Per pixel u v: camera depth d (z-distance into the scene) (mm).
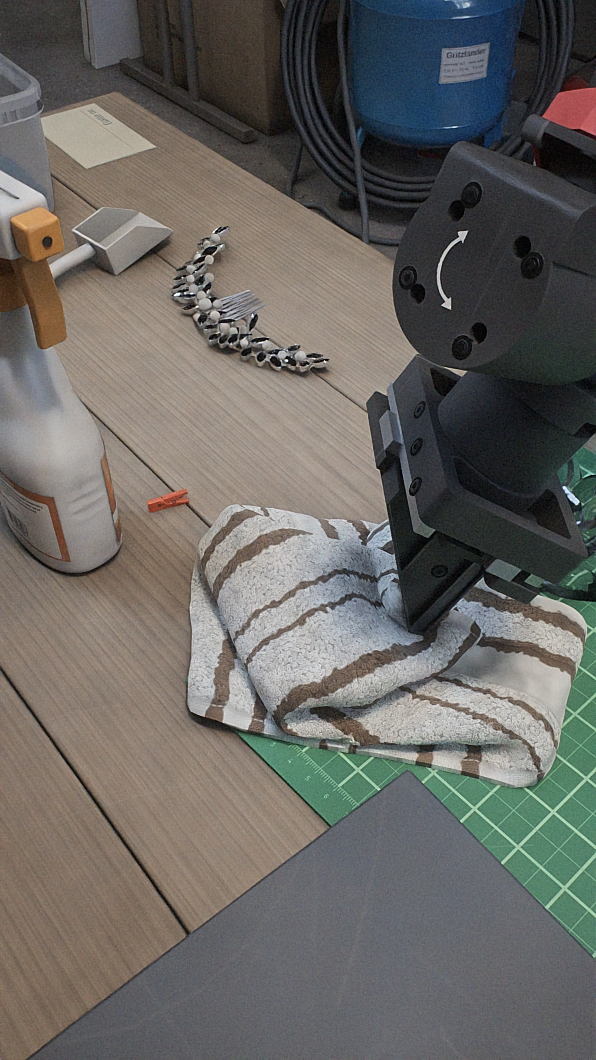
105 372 697
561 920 420
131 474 622
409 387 435
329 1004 219
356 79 2212
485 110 2195
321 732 470
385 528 550
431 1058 211
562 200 287
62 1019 397
